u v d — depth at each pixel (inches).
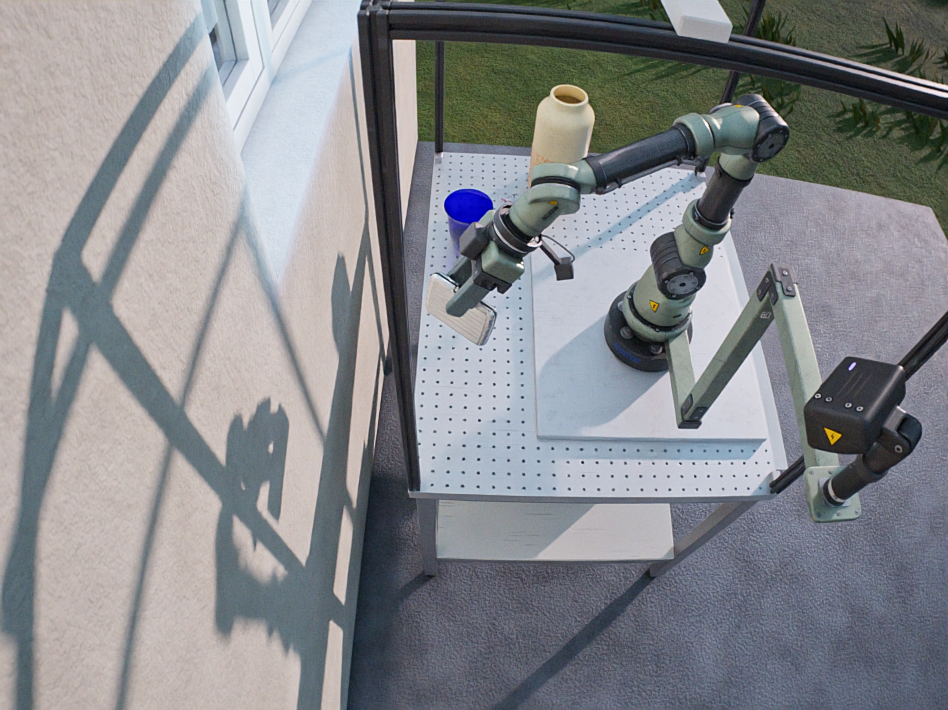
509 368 47.01
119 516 16.50
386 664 61.02
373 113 16.79
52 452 13.18
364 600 64.60
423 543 54.27
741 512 46.53
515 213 30.01
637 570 66.91
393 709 58.49
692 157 29.13
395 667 60.89
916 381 80.94
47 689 12.08
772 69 14.65
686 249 38.21
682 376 42.30
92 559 14.85
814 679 59.23
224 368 25.00
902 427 17.83
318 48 43.58
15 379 11.69
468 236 31.45
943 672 58.44
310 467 41.34
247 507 28.46
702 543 54.01
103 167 14.61
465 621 63.75
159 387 19.14
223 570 25.18
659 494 41.96
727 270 52.16
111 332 15.93
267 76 39.89
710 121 28.59
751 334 31.74
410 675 60.49
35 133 11.46
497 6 14.49
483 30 14.66
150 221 17.69
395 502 70.66
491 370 46.87
